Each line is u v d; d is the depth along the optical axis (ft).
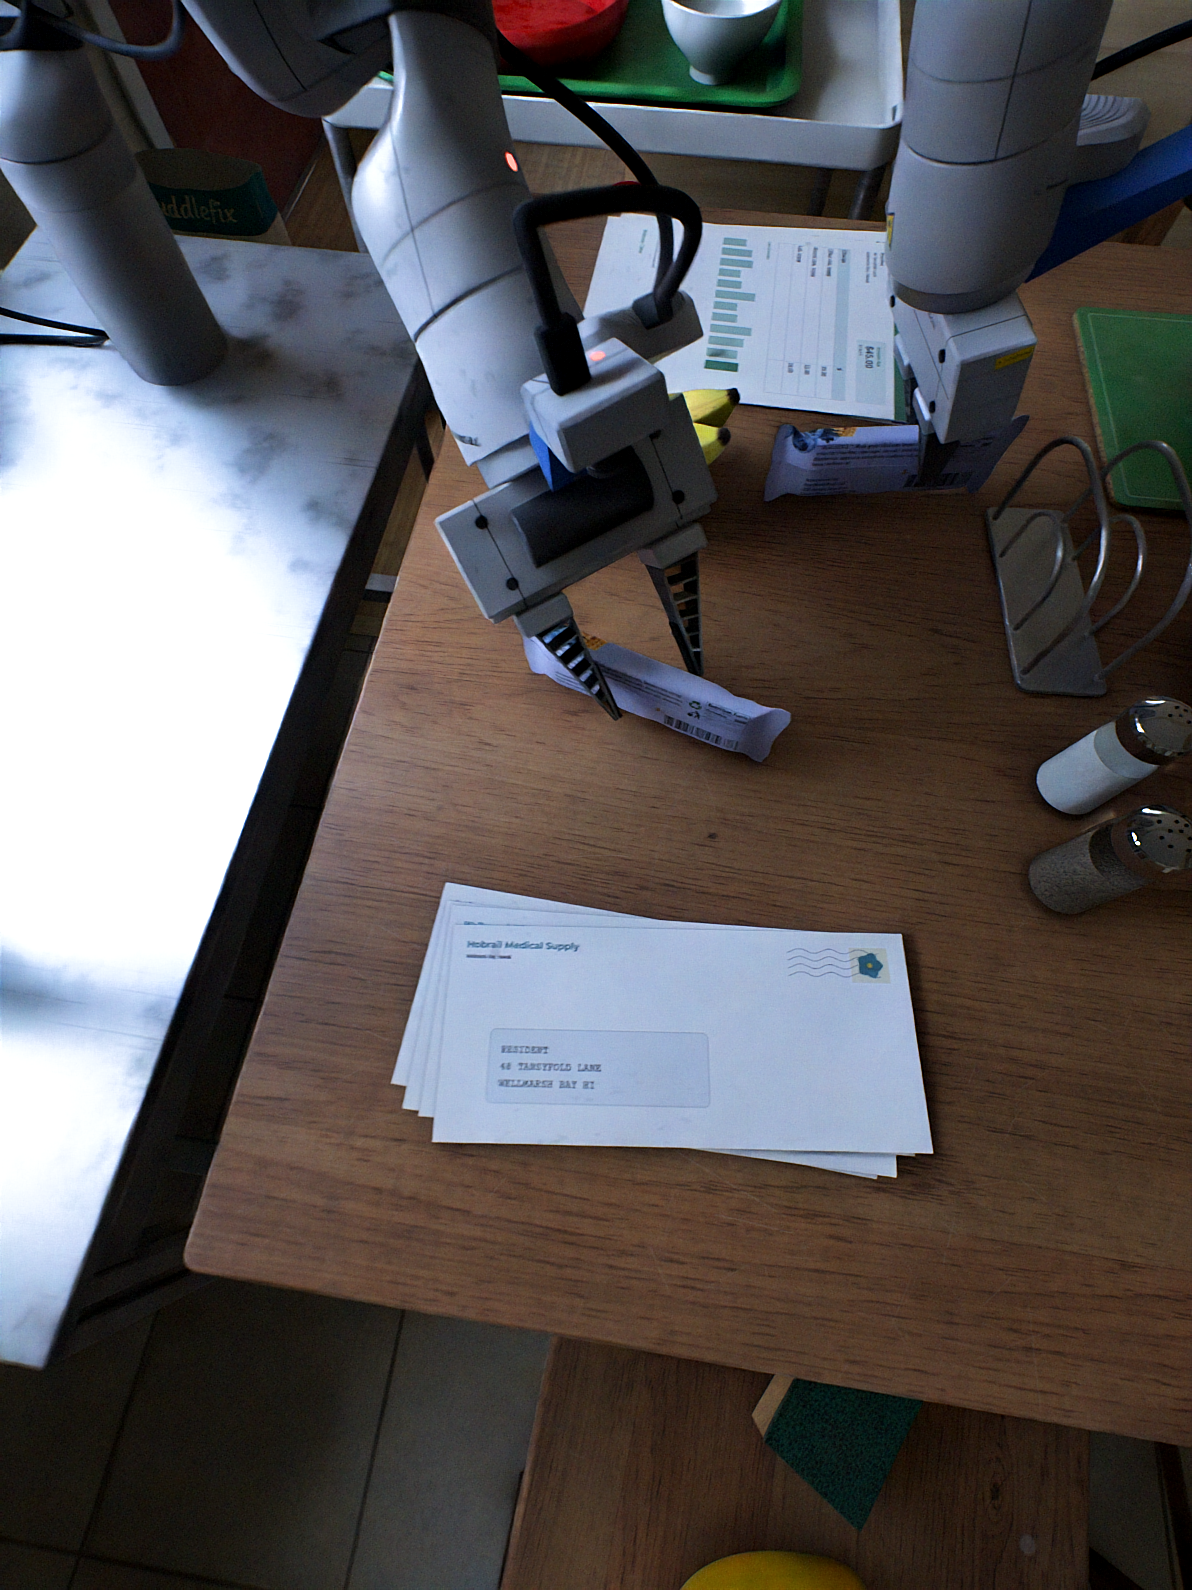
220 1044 3.469
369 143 6.519
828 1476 1.566
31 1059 1.398
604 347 0.713
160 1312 3.046
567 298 0.929
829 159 2.104
